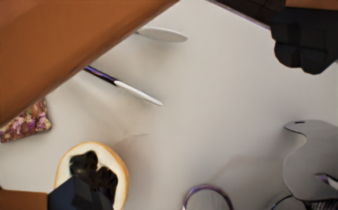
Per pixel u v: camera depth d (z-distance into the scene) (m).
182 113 0.197
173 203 0.186
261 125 0.184
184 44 0.207
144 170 0.195
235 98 0.191
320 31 0.054
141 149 0.198
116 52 0.218
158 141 0.197
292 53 0.067
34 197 0.052
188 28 0.209
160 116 0.200
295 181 0.085
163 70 0.206
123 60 0.215
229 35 0.201
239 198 0.178
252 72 0.192
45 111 0.217
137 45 0.215
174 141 0.194
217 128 0.190
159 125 0.199
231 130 0.187
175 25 0.211
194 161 0.189
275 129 0.181
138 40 0.216
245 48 0.196
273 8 1.127
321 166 0.092
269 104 0.185
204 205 0.151
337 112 0.175
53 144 0.214
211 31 0.204
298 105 0.181
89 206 0.054
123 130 0.204
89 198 0.055
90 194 0.057
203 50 0.203
